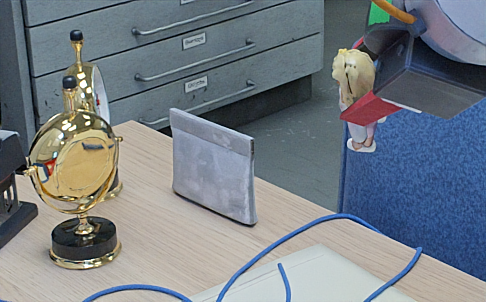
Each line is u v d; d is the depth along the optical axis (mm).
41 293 940
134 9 2664
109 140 965
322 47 3212
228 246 1006
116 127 1264
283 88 3192
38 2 2469
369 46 555
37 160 933
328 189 2734
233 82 2975
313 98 3291
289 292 923
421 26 507
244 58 2979
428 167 1031
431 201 1040
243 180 1021
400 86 541
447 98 543
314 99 3283
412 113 1032
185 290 939
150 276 961
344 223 1042
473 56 506
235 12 2902
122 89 2712
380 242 1008
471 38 494
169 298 928
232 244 1010
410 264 962
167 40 2766
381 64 552
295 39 3097
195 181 1068
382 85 547
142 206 1083
